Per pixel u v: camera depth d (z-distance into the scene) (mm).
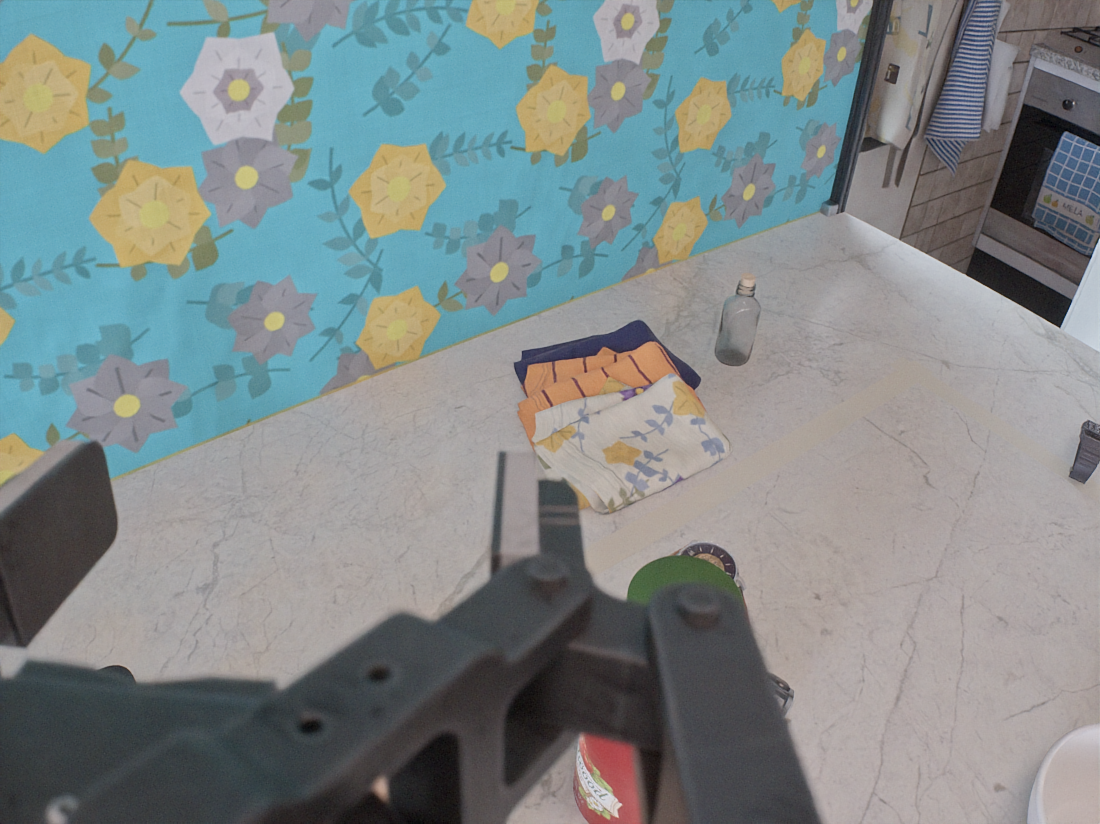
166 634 571
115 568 616
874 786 492
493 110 722
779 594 617
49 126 501
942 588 620
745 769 70
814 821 64
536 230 838
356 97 635
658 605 95
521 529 113
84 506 134
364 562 633
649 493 686
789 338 889
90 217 556
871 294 972
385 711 70
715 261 1019
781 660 570
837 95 1017
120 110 527
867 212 2116
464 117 708
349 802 65
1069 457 746
